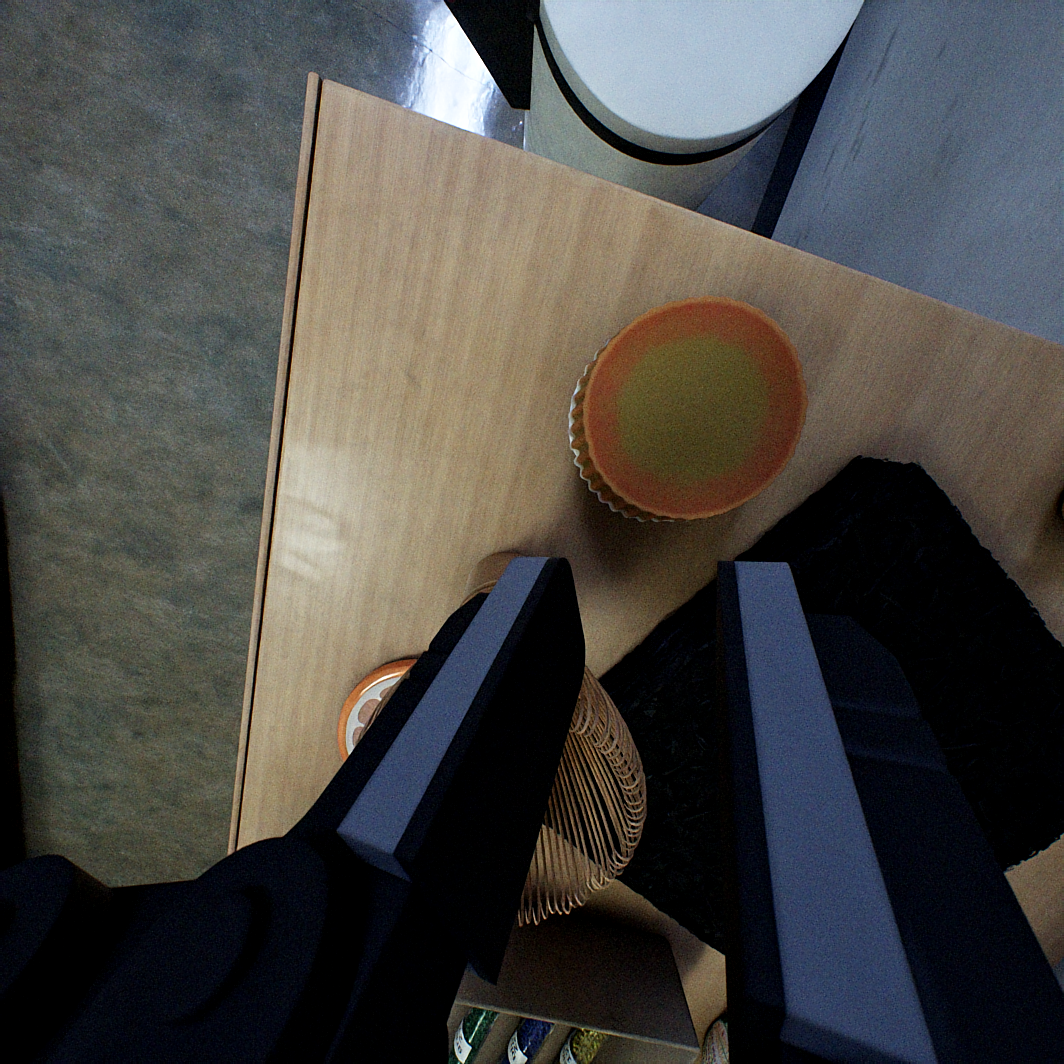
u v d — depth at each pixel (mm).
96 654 1190
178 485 1055
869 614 150
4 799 1322
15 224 889
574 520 167
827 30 358
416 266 140
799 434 101
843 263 605
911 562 144
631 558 172
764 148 873
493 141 131
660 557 172
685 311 102
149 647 1186
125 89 827
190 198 881
